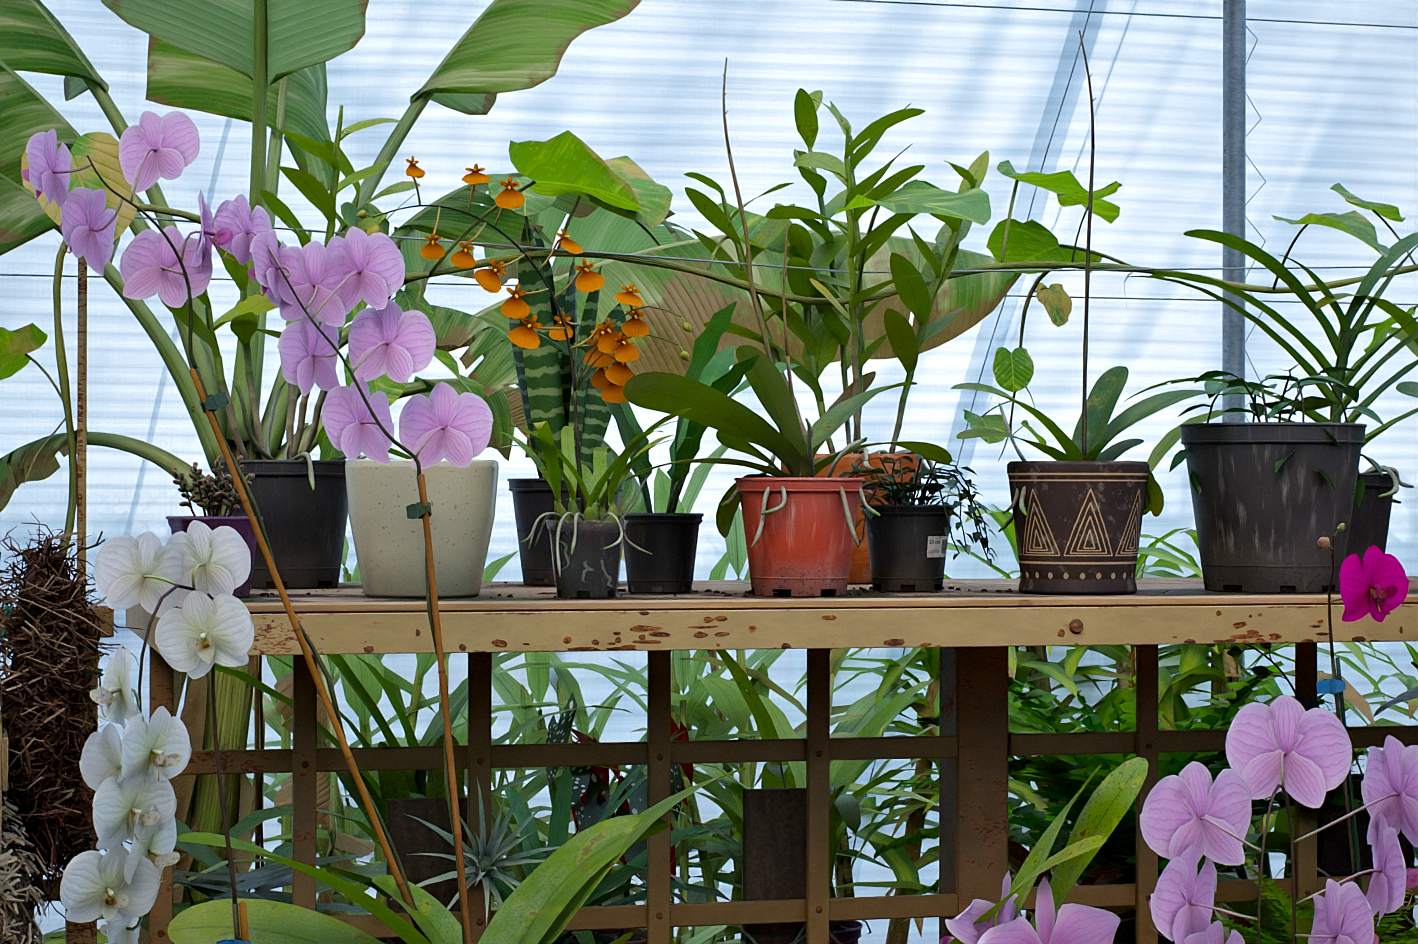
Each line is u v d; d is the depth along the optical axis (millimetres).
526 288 3118
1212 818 2453
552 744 2970
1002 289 4185
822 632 2772
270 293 2524
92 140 2800
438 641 2515
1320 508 2955
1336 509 2967
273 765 2896
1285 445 2938
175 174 2477
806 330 3270
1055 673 5494
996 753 3098
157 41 4578
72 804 2820
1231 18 6053
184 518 2735
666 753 2989
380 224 3061
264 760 2893
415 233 4577
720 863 5535
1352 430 2965
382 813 3076
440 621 2677
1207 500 2992
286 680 3778
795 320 3270
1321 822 3149
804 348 3316
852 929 3472
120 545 2200
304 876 2893
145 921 3247
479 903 2939
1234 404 6047
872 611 2785
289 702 3313
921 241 3228
